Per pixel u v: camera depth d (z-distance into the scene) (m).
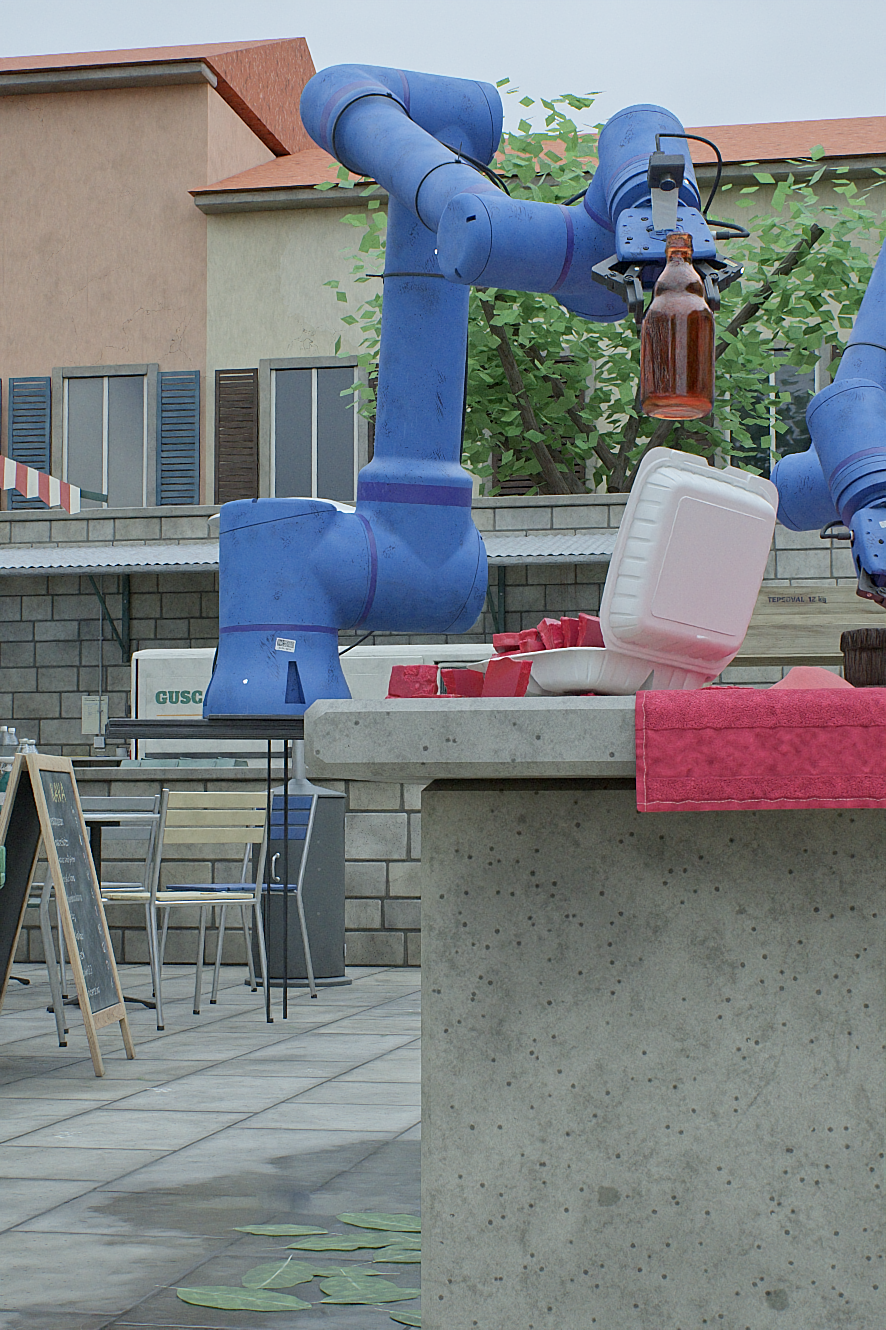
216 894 7.878
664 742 1.997
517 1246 2.141
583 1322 2.125
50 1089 5.914
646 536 2.208
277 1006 8.579
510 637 2.364
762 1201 2.101
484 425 20.264
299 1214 4.021
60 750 18.800
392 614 3.052
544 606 18.110
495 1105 2.153
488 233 2.495
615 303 2.602
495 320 19.053
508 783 2.178
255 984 9.333
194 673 14.632
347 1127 5.169
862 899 2.101
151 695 14.673
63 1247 3.711
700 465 2.256
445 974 2.171
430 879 2.180
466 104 3.035
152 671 14.687
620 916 2.143
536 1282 2.135
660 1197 2.119
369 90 2.899
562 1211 2.135
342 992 9.283
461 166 2.666
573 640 2.272
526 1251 2.139
